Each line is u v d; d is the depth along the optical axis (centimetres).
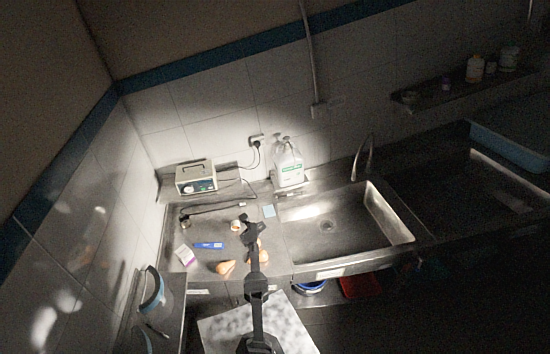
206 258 111.7
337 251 86.6
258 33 102.5
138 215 113.0
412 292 64.8
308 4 88.6
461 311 48.2
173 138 140.1
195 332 122.0
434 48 68.3
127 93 137.4
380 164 96.1
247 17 101.5
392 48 78.1
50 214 64.0
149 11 115.7
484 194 54.4
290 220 121.2
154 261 111.8
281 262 87.3
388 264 61.0
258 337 55.9
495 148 53.2
